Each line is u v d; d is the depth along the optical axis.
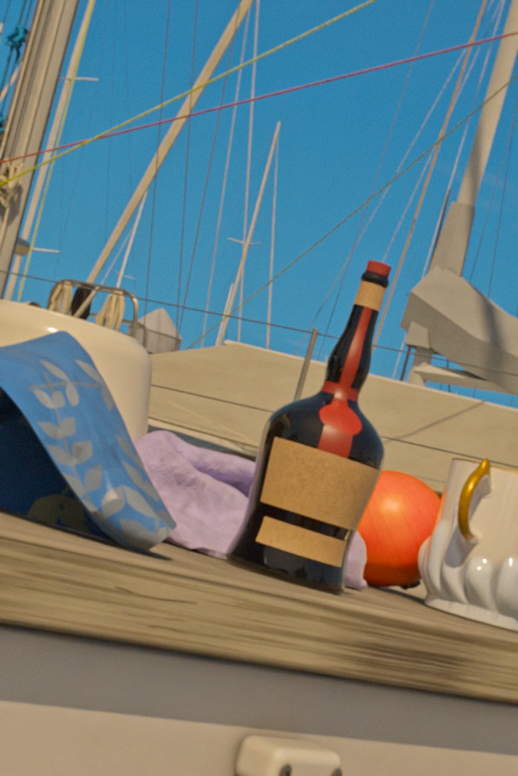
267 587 0.661
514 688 0.812
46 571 0.565
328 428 0.754
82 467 0.635
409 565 0.982
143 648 0.631
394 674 0.732
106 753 0.622
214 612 0.634
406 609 0.834
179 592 0.617
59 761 0.604
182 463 0.838
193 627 0.626
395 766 0.770
